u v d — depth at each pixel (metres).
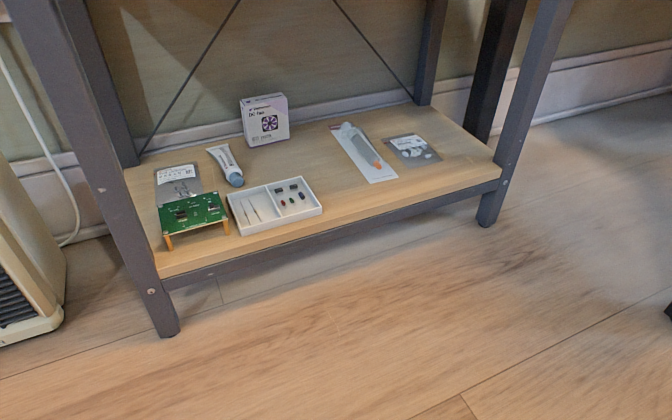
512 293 0.560
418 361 0.480
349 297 0.552
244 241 0.463
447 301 0.548
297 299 0.548
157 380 0.457
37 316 0.477
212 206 0.458
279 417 0.429
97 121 0.315
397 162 0.592
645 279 0.582
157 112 0.583
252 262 0.478
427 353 0.489
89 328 0.508
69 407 0.433
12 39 0.465
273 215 0.495
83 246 0.617
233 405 0.438
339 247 0.624
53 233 0.608
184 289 0.557
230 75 0.596
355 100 0.703
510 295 0.557
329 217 0.497
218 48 0.566
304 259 0.604
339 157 0.599
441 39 0.665
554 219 0.681
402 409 0.437
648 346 0.499
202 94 0.595
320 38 0.620
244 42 0.576
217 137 0.635
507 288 0.567
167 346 0.490
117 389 0.449
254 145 0.614
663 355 0.491
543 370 0.473
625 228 0.666
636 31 0.925
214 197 0.481
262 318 0.524
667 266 0.603
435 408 0.438
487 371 0.472
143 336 0.500
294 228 0.481
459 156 0.607
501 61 0.688
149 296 0.442
